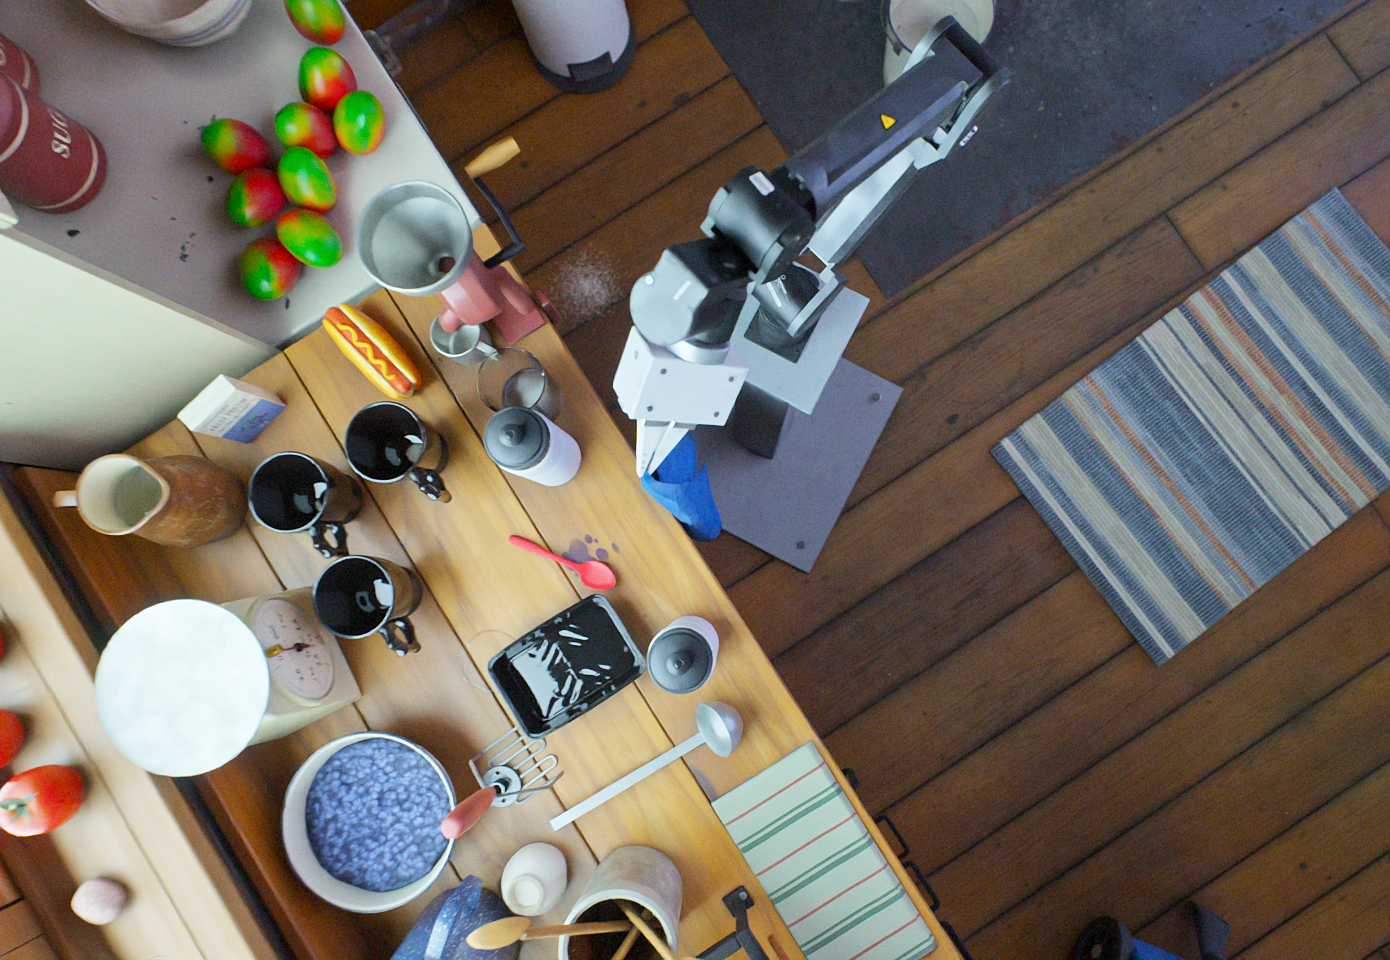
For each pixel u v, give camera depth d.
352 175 1.087
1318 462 1.875
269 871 0.901
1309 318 1.898
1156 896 1.819
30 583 0.817
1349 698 1.845
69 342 0.818
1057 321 1.912
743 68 1.960
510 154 0.787
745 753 0.985
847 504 1.888
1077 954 1.779
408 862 0.926
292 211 1.021
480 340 0.974
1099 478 1.877
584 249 1.935
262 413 0.990
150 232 1.084
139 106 1.096
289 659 0.884
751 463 1.883
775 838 0.973
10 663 0.812
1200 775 1.837
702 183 1.943
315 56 1.008
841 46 1.961
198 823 0.888
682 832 0.980
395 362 0.977
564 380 1.019
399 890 0.926
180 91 1.097
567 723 0.952
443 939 0.819
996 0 1.966
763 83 1.957
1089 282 1.918
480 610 1.000
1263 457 1.877
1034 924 1.817
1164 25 1.957
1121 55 1.952
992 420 1.898
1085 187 1.934
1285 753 1.838
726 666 0.992
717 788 0.982
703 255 0.609
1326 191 1.927
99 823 0.800
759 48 1.963
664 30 1.975
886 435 1.899
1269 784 1.833
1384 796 1.830
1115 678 1.853
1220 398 1.887
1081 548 1.862
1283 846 1.824
